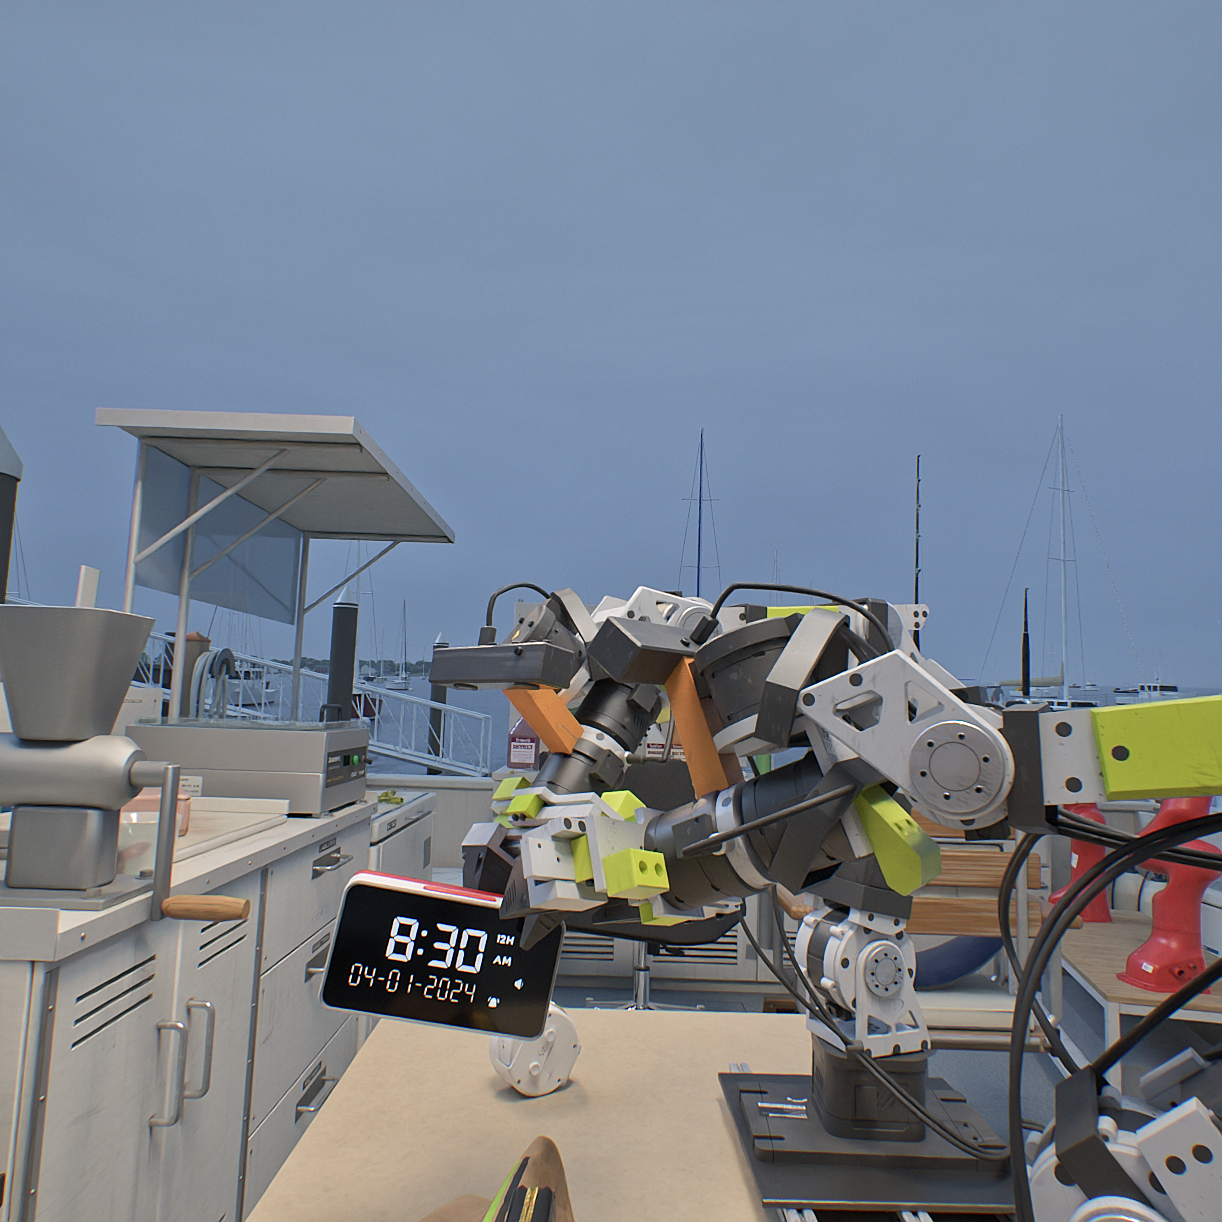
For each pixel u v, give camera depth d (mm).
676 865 483
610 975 3568
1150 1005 2184
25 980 897
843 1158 699
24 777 1042
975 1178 686
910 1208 648
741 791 487
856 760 452
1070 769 380
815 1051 780
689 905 494
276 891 1534
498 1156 746
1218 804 3857
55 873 1045
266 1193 679
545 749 4127
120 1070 1049
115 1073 1038
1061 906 376
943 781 398
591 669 656
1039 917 1822
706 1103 860
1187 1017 2165
